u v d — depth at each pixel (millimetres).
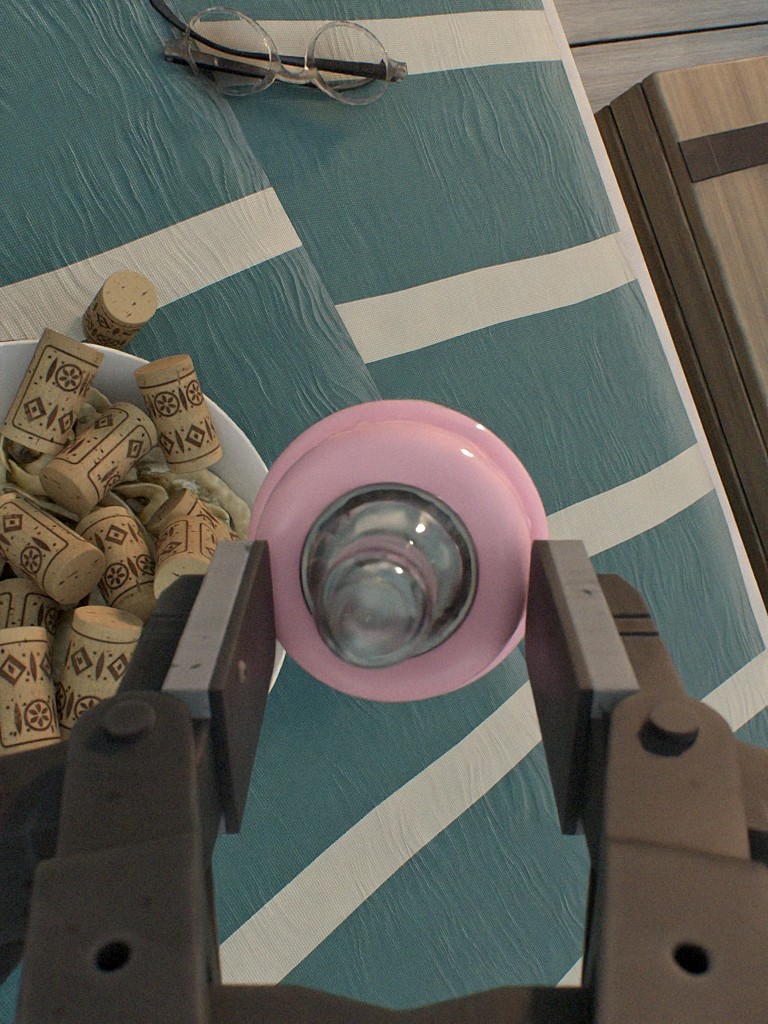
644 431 593
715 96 852
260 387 451
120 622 308
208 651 101
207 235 446
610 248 595
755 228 861
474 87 550
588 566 118
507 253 549
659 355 609
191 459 363
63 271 408
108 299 371
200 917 64
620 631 111
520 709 512
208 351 439
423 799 473
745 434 873
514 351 543
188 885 65
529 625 131
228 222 452
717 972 58
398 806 465
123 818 77
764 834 82
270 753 433
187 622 107
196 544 326
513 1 576
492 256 542
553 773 111
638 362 597
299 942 430
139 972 59
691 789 80
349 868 447
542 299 559
